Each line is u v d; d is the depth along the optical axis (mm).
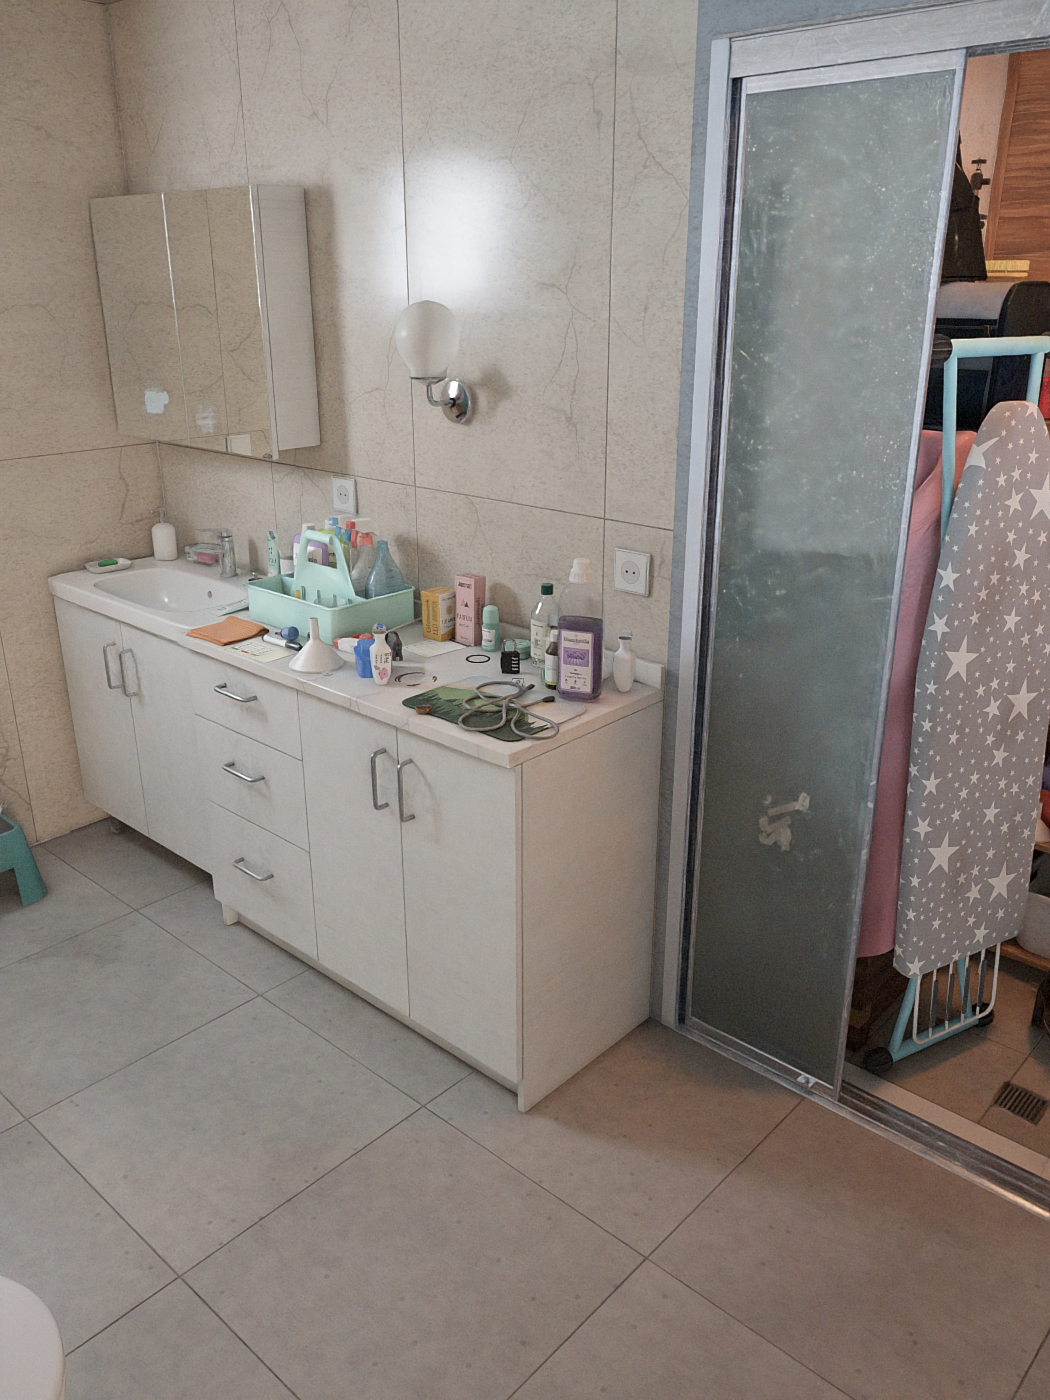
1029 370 2218
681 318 2159
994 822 2391
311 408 2951
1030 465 2155
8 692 3394
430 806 2319
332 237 2759
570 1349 1889
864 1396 1809
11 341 3155
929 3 1718
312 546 2885
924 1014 2743
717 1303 1973
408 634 2788
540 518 2543
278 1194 2210
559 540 2522
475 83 2341
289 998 2810
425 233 2548
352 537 2781
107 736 3366
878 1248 2084
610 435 2348
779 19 1880
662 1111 2427
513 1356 1877
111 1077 2535
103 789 3487
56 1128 2383
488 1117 2411
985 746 2309
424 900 2422
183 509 3560
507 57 2269
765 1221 2144
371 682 2459
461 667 2552
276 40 2707
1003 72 2630
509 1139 2349
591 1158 2298
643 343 2232
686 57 2009
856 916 2271
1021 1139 2346
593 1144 2335
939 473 2229
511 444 2543
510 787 2134
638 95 2094
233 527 3396
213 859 3031
